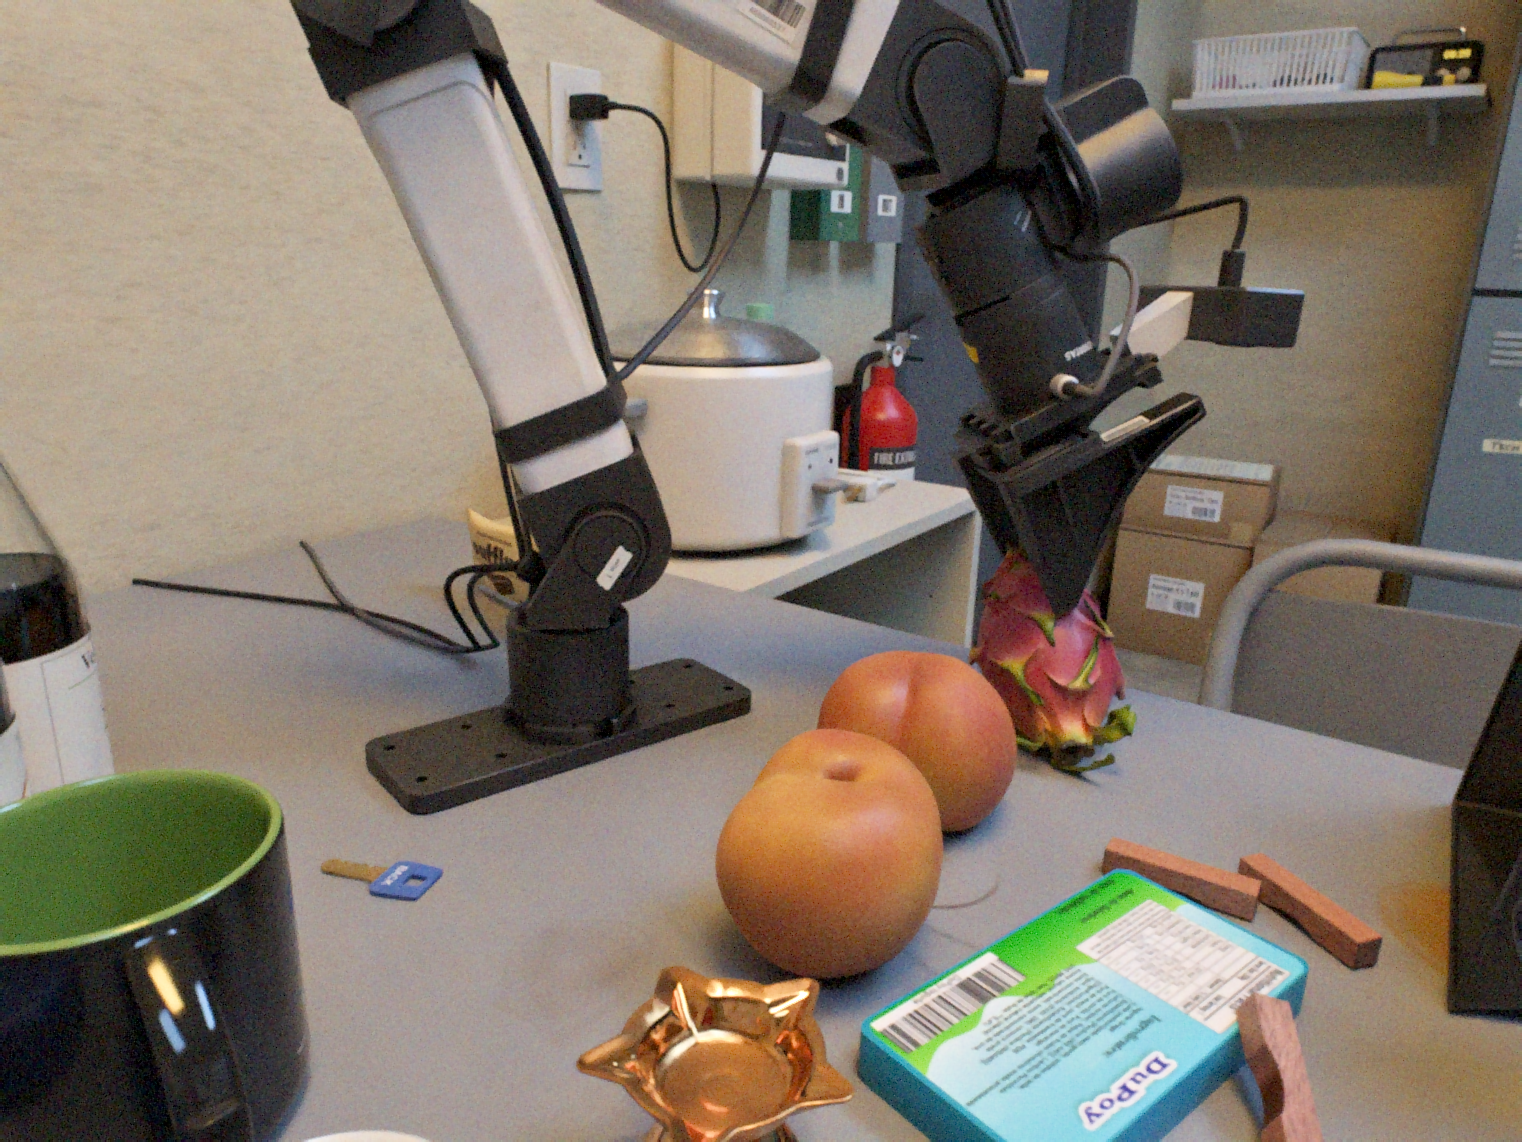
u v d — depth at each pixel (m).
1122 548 2.721
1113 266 2.486
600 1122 0.319
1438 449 2.257
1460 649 0.793
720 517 0.930
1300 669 0.844
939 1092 0.310
